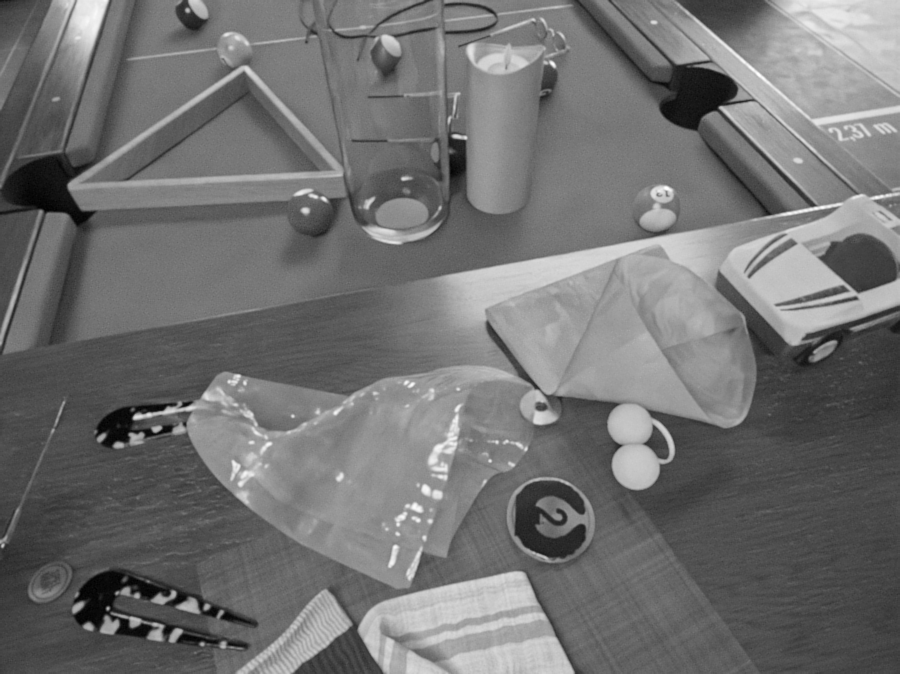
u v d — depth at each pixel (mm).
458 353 479
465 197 718
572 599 357
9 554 382
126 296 624
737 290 465
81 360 481
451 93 873
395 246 665
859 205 469
